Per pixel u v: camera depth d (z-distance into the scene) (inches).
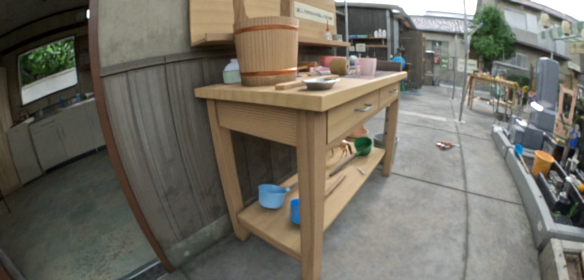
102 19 17.01
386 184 57.82
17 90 42.46
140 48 22.94
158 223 29.43
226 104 29.12
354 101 27.46
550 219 20.21
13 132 37.40
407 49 233.99
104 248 32.53
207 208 37.58
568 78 74.32
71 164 73.46
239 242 40.72
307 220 25.31
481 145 75.62
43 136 56.65
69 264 23.67
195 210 35.44
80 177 61.93
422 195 50.68
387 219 44.41
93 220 40.34
